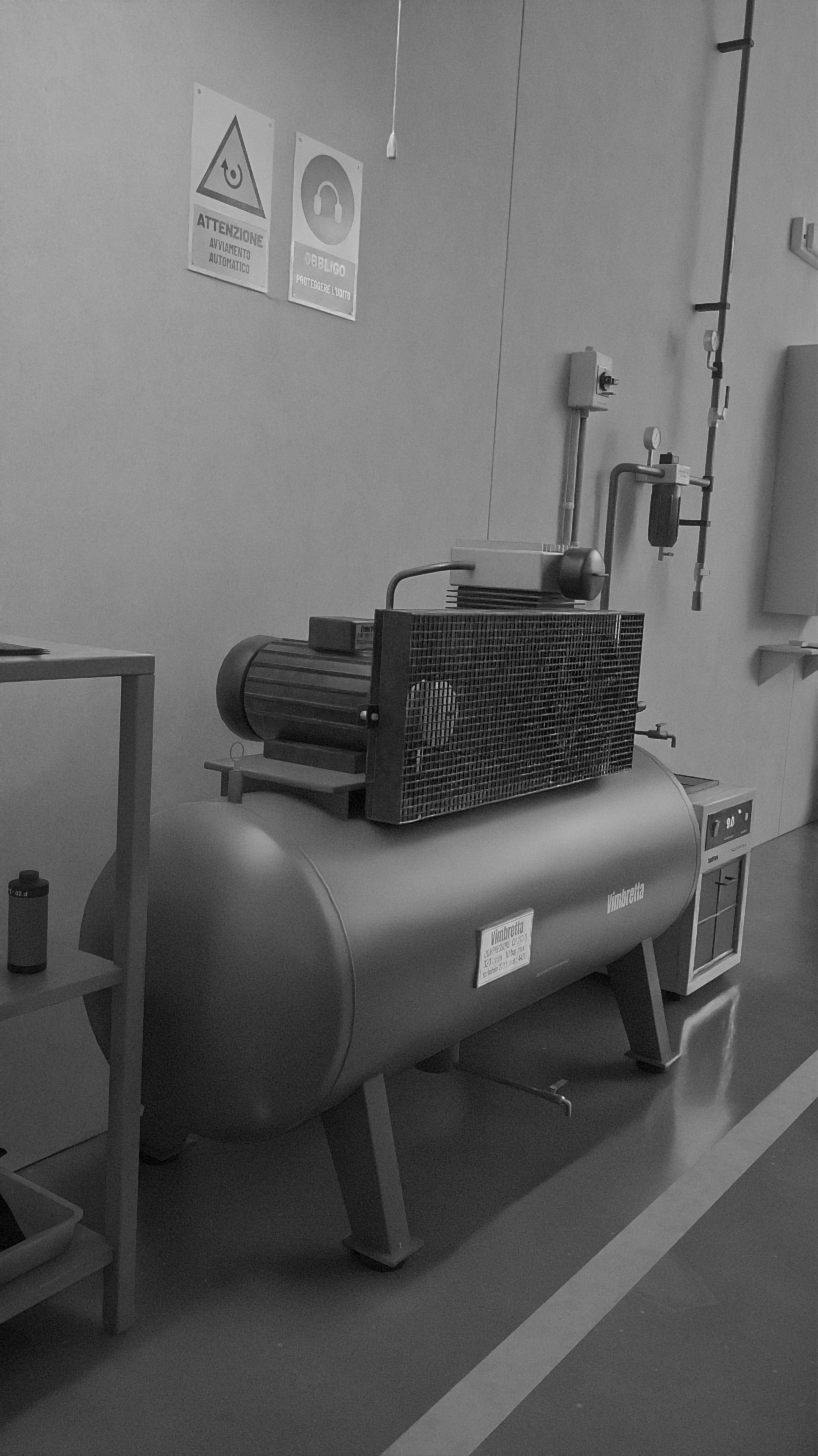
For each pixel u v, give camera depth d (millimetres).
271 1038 1651
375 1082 1839
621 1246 1924
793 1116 2430
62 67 1851
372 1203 1822
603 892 2305
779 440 4511
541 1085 2504
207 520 2212
